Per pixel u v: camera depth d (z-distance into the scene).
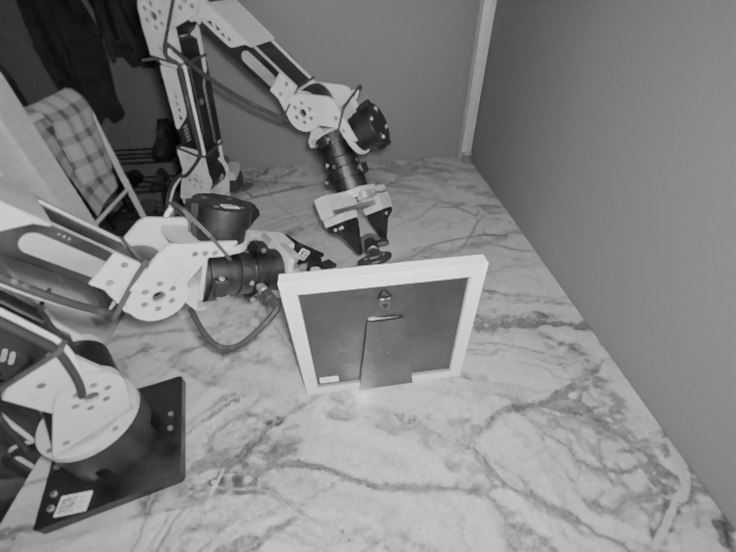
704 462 0.391
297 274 0.361
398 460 0.422
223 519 0.381
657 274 0.434
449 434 0.444
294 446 0.437
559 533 0.365
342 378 0.478
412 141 1.032
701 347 0.385
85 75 1.749
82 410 0.343
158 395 0.476
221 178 0.720
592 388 0.487
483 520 0.375
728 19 0.335
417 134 1.020
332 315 0.394
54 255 0.269
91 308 0.300
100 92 1.835
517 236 0.758
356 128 0.538
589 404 0.470
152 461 0.412
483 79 0.913
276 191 0.931
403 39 0.865
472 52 0.896
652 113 0.424
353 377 0.480
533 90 0.681
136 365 0.531
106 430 0.371
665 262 0.421
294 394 0.489
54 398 0.322
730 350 0.355
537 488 0.397
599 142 0.515
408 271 0.361
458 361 0.481
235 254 0.414
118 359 0.540
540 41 0.646
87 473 0.376
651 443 0.431
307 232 0.785
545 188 0.664
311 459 0.425
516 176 0.774
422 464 0.418
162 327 0.586
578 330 0.563
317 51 0.865
